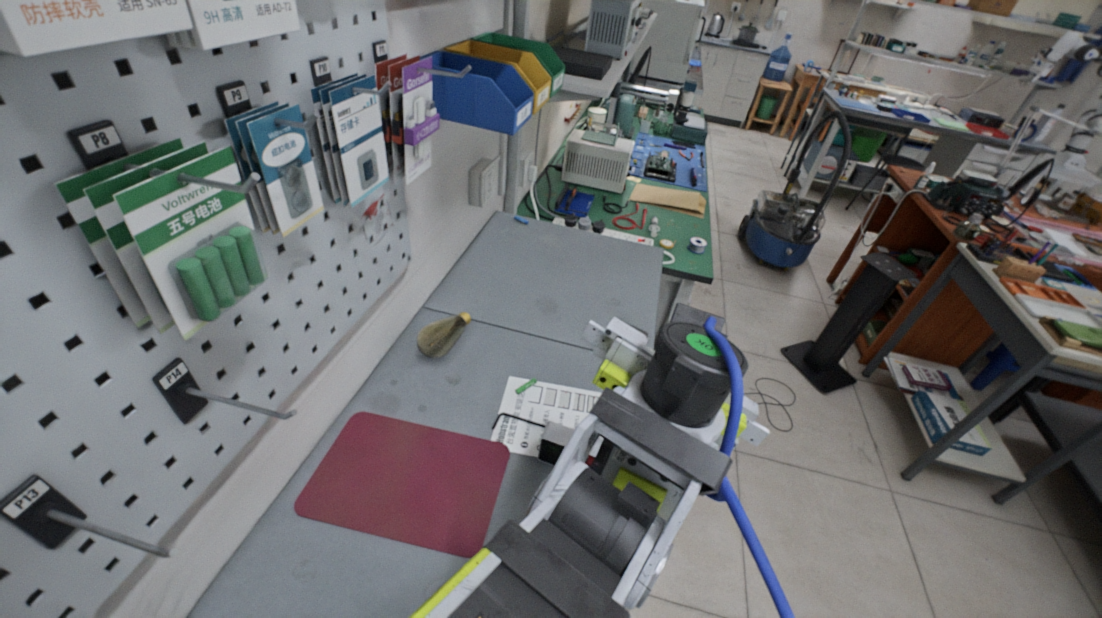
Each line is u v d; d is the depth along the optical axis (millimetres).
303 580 525
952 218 1901
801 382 2092
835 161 3566
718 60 4744
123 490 359
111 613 397
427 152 643
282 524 569
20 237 259
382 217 648
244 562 531
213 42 303
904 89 3579
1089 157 4447
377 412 714
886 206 2450
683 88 1761
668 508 320
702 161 1985
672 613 1295
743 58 4681
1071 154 3191
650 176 1778
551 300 984
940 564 1500
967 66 3161
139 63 298
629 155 1542
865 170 3777
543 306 965
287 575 527
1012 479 1622
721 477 248
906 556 1508
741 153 4475
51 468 303
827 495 1653
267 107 388
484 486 638
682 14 2489
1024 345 1374
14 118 243
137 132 307
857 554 1494
